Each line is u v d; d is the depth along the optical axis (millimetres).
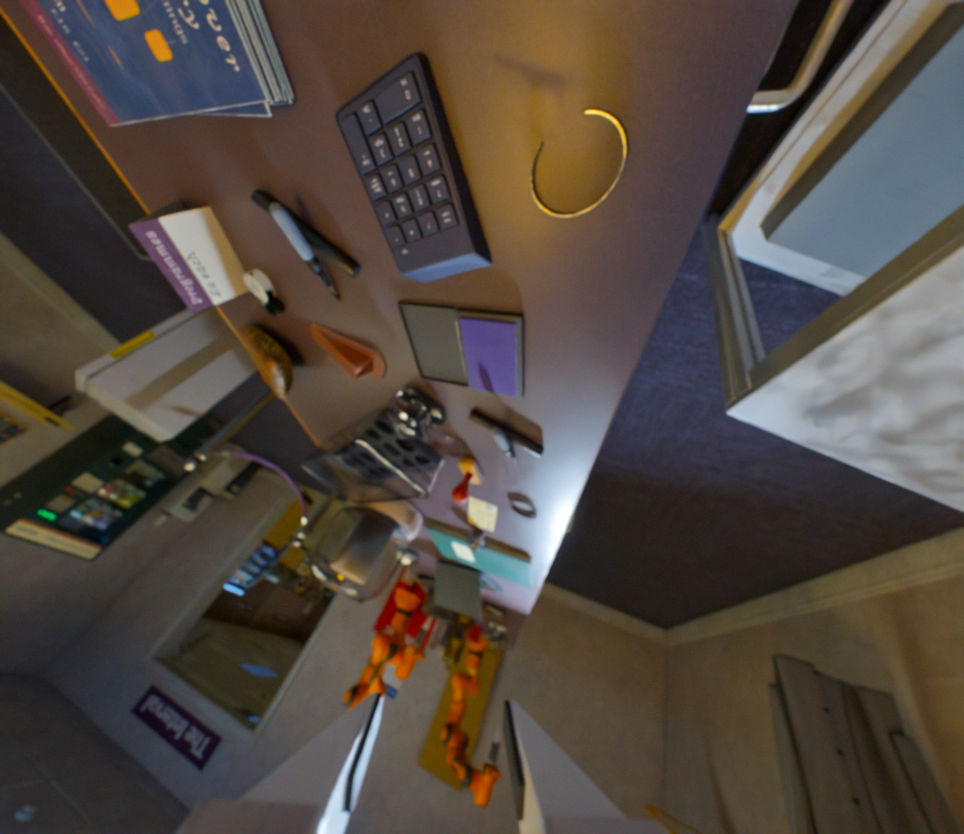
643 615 3400
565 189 222
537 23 173
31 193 2035
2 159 1894
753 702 2066
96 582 3801
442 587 1149
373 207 266
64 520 3355
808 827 1047
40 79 1378
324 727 3136
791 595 1976
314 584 13957
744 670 2217
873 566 1551
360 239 315
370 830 2699
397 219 264
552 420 400
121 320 2978
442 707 3124
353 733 99
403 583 3780
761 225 728
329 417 647
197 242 367
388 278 337
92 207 1899
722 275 643
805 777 1117
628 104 182
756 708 2030
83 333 3192
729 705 2267
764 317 1001
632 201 213
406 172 235
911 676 1310
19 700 3057
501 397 405
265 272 403
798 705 1232
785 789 1127
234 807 69
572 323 294
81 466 3045
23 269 2759
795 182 673
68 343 3117
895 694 1346
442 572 1158
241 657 7816
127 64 247
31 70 1362
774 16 146
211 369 1818
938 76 477
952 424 355
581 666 3330
